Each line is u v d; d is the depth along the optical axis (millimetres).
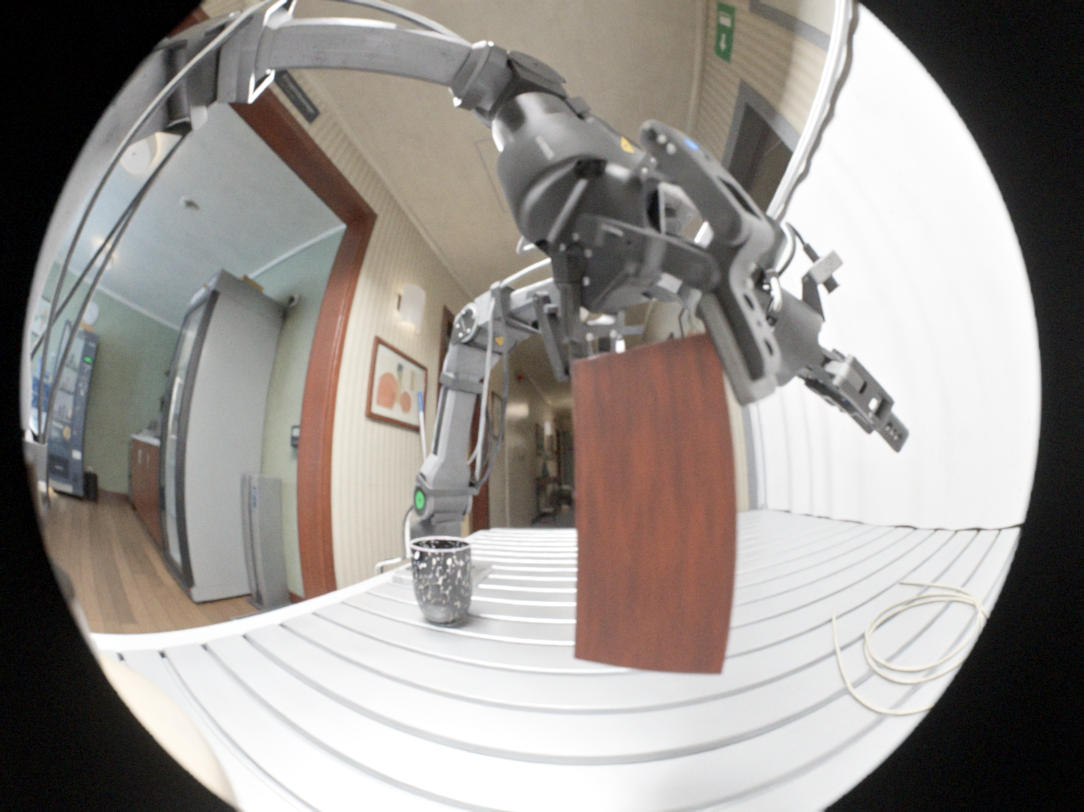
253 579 1099
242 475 1307
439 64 135
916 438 231
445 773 76
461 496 490
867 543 261
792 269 584
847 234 352
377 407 1482
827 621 151
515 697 164
